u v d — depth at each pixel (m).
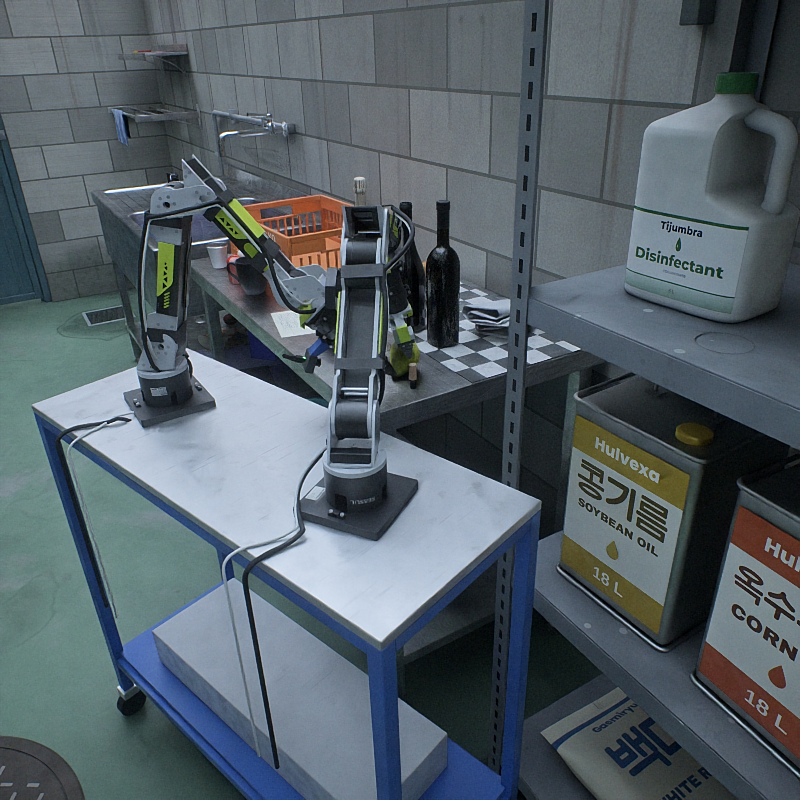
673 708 1.010
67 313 4.486
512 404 1.141
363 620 0.830
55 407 1.348
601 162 1.470
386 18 2.028
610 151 1.441
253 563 0.923
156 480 1.111
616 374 1.595
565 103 1.514
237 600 1.676
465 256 1.995
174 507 1.063
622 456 1.052
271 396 1.366
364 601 0.858
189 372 1.353
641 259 0.988
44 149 4.317
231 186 3.418
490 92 1.717
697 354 0.835
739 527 0.898
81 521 1.334
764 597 0.889
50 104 4.241
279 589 0.928
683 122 0.888
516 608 1.126
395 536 0.969
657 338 0.882
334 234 1.930
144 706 1.790
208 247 2.132
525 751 1.534
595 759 1.408
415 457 1.151
